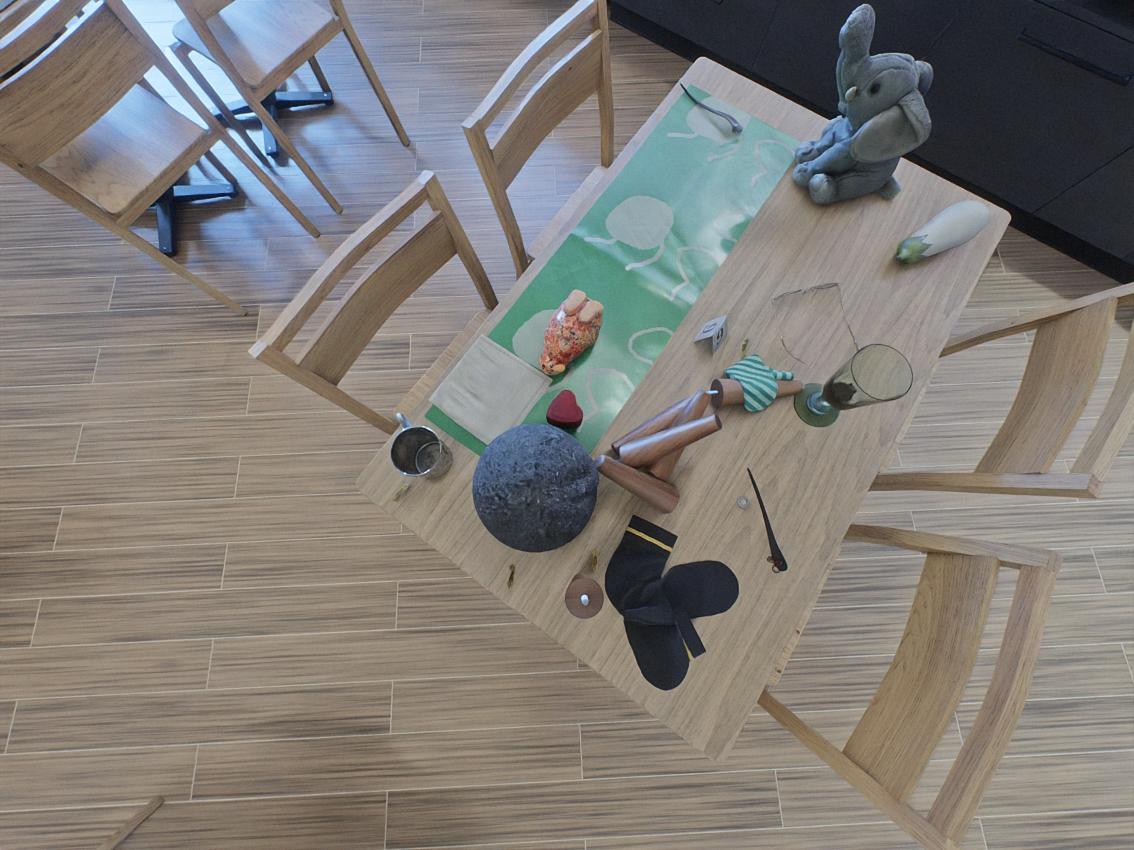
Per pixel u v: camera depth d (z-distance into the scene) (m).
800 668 1.325
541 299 0.790
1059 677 1.320
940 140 1.566
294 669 1.324
